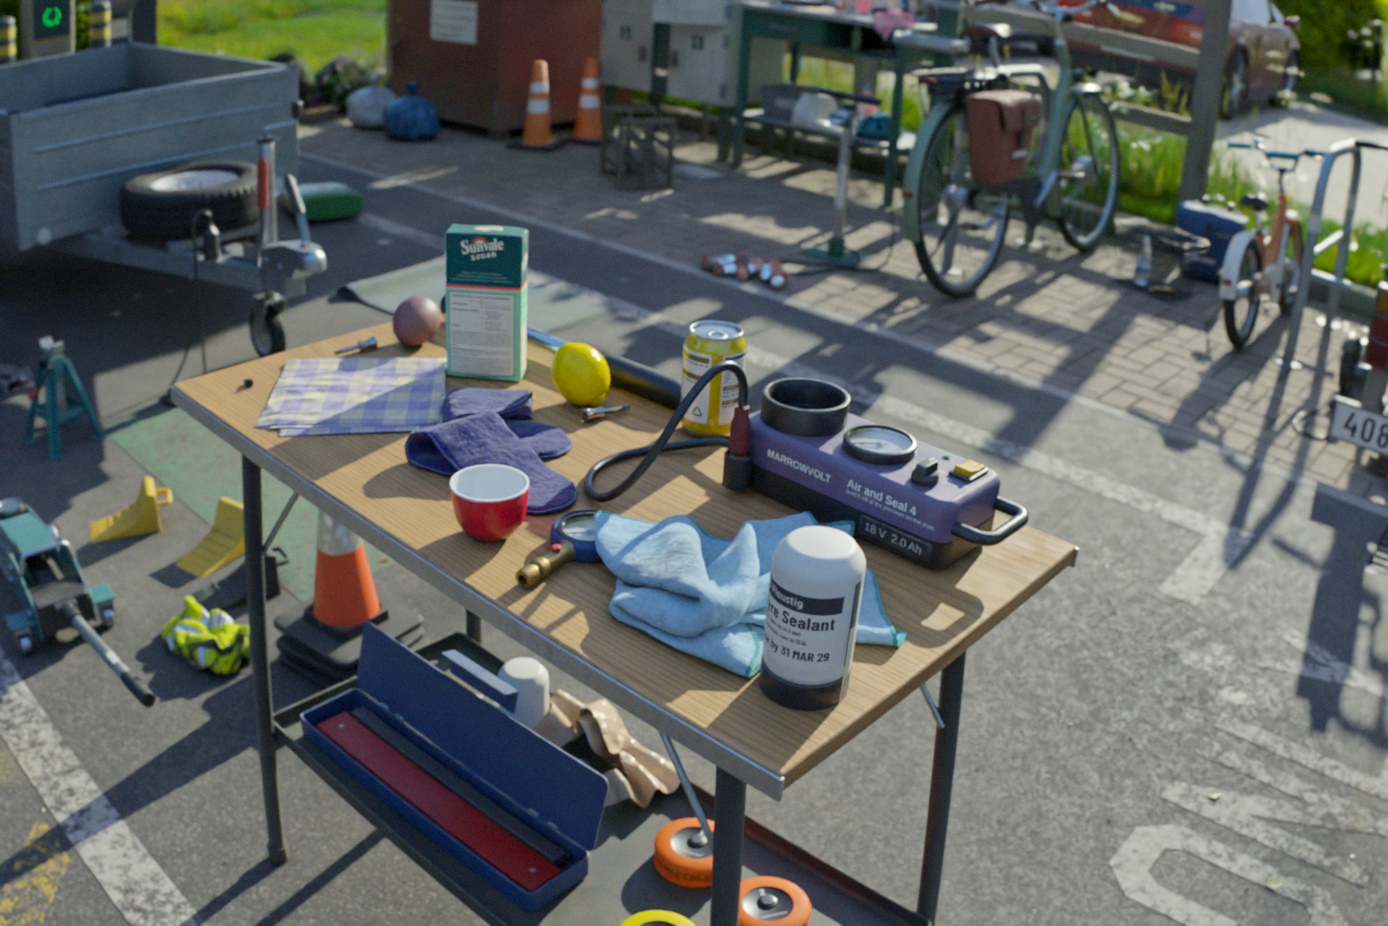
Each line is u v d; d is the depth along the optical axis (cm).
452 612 233.5
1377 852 173.7
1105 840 181.1
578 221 503.1
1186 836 181.0
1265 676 224.2
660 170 568.1
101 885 154.7
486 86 644.6
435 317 149.7
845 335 393.0
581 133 658.1
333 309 389.4
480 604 100.4
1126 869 174.4
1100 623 242.0
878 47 584.7
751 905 132.4
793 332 392.4
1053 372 375.6
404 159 603.9
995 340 399.2
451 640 181.6
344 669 204.8
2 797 167.4
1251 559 269.1
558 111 676.8
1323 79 1375.0
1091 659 229.7
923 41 493.5
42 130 317.4
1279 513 292.2
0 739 180.4
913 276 460.1
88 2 677.1
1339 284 428.4
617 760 158.9
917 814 187.3
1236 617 245.0
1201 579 259.6
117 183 344.0
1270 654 231.6
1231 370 390.9
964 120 444.1
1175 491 301.2
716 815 94.7
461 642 182.2
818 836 181.9
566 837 140.8
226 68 410.4
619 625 97.3
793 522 111.3
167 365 338.6
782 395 121.8
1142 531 280.1
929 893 131.4
